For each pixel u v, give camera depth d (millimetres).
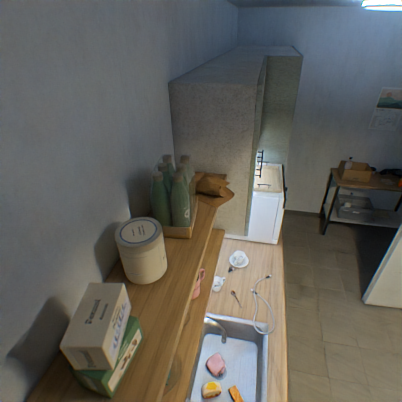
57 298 507
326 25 2536
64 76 463
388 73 2647
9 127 371
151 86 824
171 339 529
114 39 599
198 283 928
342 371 2086
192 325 877
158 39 835
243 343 1560
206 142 1053
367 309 2540
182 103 984
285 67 1835
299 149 3294
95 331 390
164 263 656
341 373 2074
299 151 3308
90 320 405
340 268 2977
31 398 443
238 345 1551
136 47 703
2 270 385
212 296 1653
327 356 2185
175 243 764
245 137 1007
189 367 768
